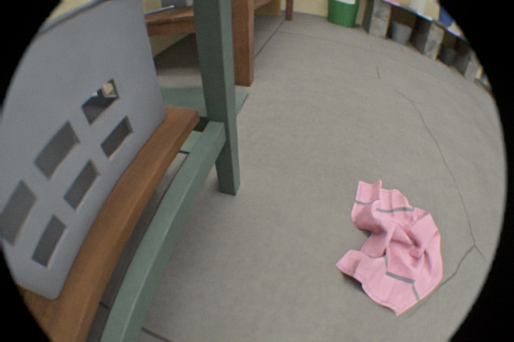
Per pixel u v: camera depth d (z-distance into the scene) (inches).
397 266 14.12
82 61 5.57
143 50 8.56
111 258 7.52
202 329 12.50
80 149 6.75
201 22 8.67
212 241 16.64
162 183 20.01
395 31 54.16
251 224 17.52
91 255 7.25
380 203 18.29
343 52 41.39
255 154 22.05
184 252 16.03
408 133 24.67
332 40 46.76
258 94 28.83
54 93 4.88
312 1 65.91
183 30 25.71
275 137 23.54
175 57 39.01
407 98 30.67
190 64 36.07
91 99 12.92
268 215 17.99
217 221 17.69
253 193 19.29
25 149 4.25
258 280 14.77
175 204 9.76
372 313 12.54
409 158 21.85
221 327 12.65
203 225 17.46
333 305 13.32
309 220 17.62
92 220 7.96
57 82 4.85
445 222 16.48
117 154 8.99
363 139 23.56
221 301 13.82
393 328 11.46
